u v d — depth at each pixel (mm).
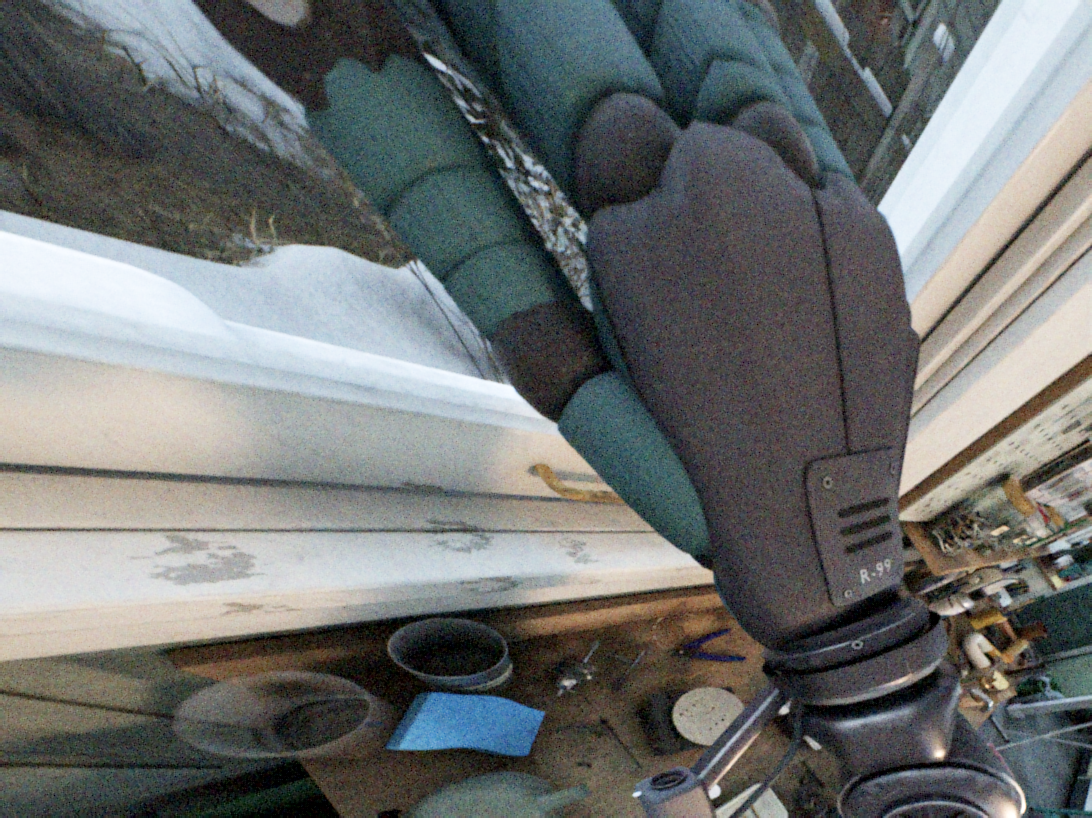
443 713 299
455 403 191
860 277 57
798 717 121
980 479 460
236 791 635
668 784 102
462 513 230
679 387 54
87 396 131
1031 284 216
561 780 382
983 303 225
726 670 558
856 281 56
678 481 66
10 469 143
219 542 166
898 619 94
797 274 50
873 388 67
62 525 144
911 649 94
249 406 151
